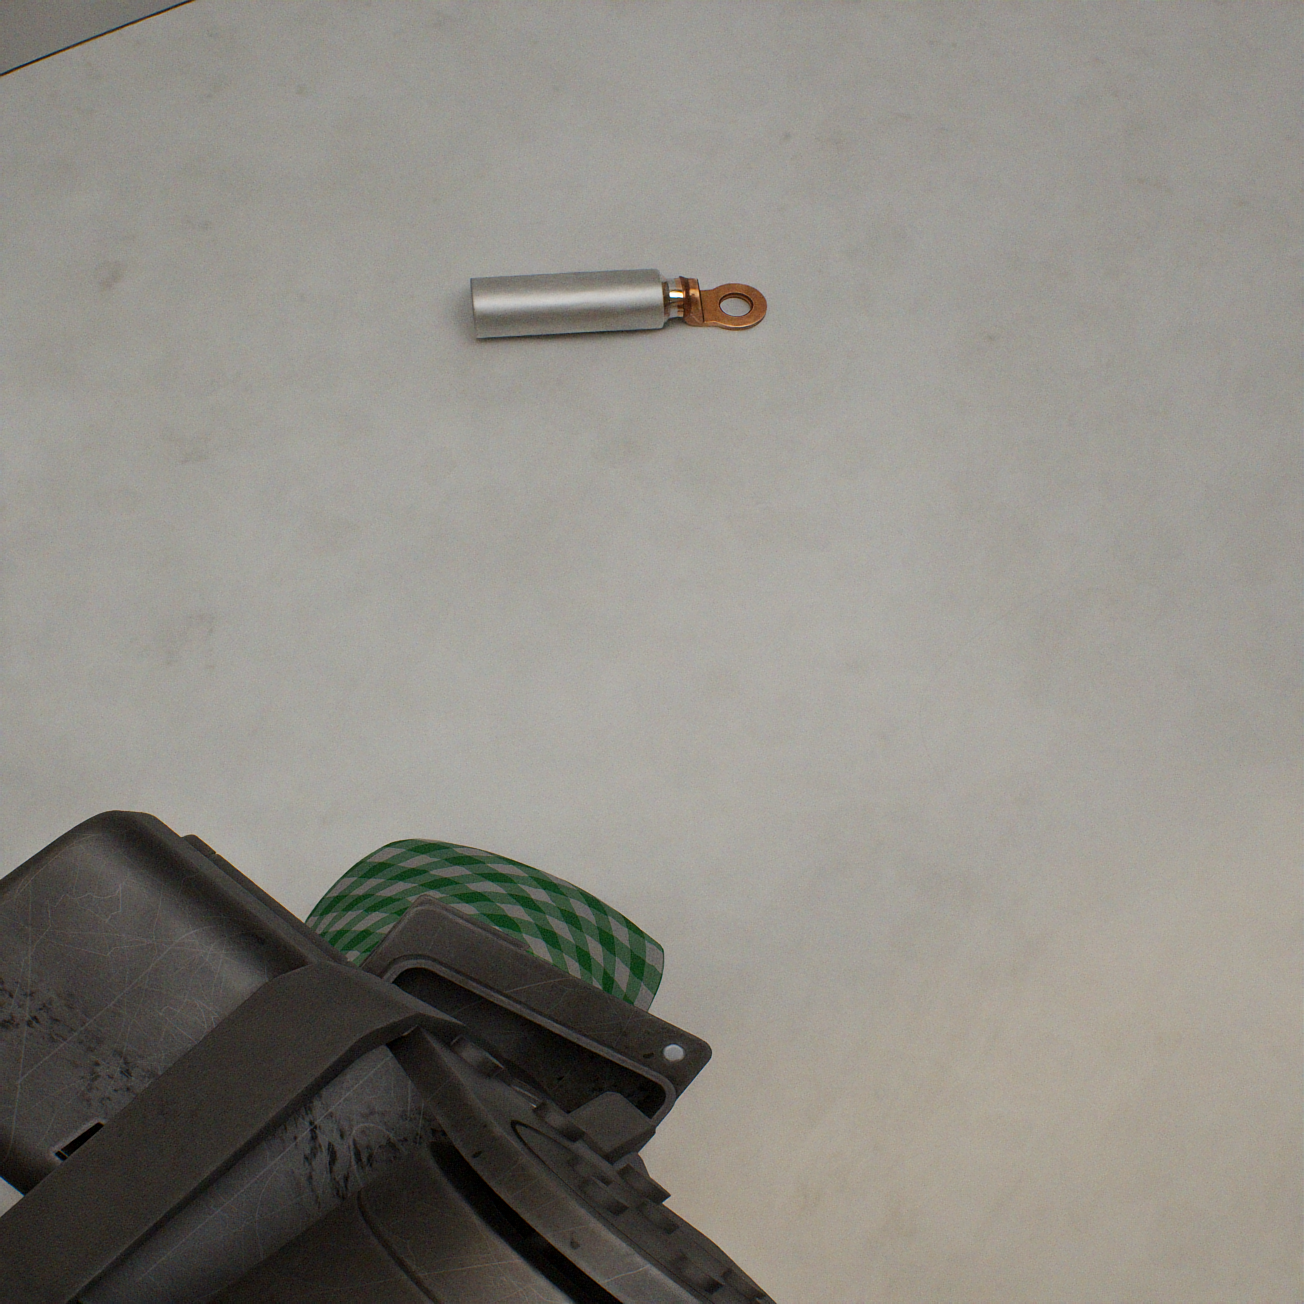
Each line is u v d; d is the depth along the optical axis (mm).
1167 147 799
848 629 727
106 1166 207
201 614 712
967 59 805
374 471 733
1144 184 793
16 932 223
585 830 699
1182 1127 681
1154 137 800
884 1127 675
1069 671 728
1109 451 756
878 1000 688
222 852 687
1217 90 810
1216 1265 666
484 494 733
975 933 697
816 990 687
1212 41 818
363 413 739
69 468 725
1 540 715
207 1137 205
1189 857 710
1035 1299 659
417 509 729
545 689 713
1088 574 740
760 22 803
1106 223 786
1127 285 778
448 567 724
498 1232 163
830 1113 675
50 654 704
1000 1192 670
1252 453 760
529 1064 347
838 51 802
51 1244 200
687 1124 671
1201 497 753
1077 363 766
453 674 712
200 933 227
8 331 740
